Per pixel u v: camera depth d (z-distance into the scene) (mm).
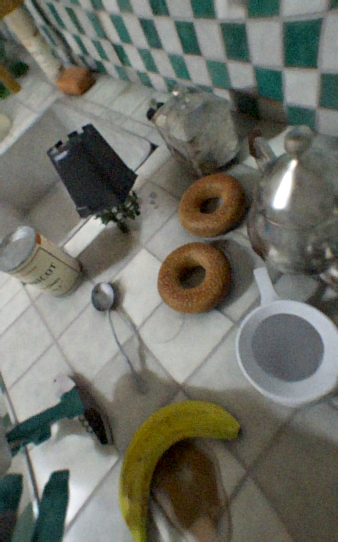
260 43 403
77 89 811
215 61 483
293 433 294
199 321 385
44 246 442
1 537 167
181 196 502
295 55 382
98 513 336
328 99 393
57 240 864
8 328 526
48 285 467
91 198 446
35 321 507
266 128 492
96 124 743
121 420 369
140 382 373
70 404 337
